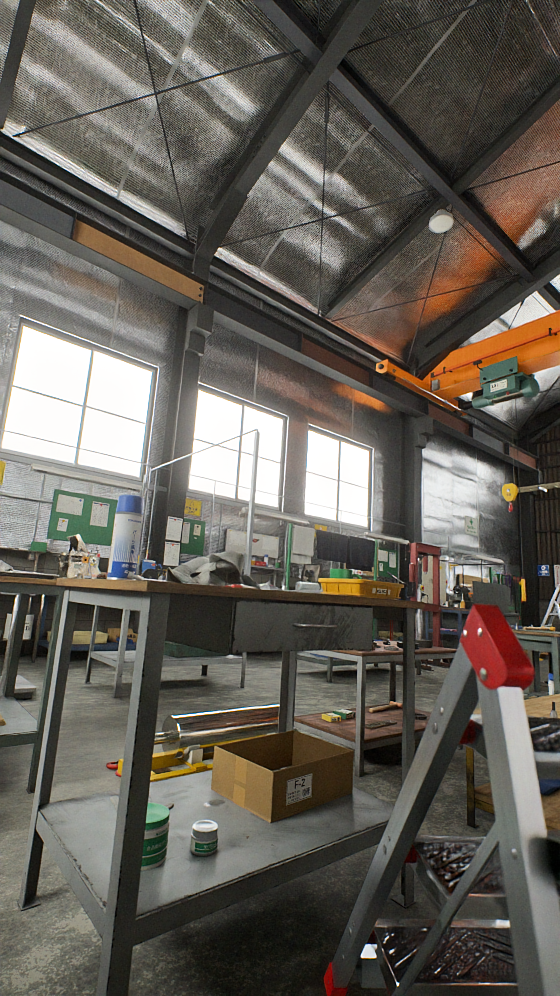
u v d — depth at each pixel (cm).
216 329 776.1
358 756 228.2
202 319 680.8
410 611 147.3
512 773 44.3
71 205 644.8
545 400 1343.0
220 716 210.2
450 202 739.6
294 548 571.7
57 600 202.1
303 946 113.5
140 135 626.6
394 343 1036.2
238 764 137.9
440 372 1006.8
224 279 798.9
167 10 522.2
